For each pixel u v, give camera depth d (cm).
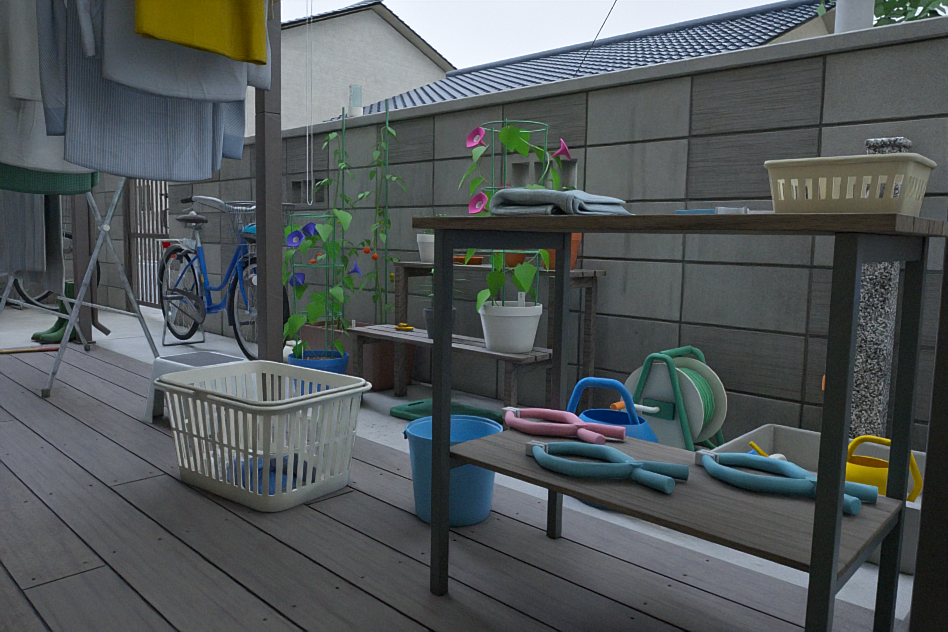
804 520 97.3
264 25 166.1
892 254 88.8
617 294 244.8
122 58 154.6
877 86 184.4
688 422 198.8
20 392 281.1
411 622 118.8
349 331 273.9
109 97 166.0
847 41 187.8
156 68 161.6
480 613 122.1
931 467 111.7
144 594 125.9
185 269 396.9
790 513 99.8
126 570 134.8
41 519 157.5
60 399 270.8
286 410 161.0
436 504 126.5
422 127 308.8
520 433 139.2
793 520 97.3
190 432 177.2
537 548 148.5
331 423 173.9
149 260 540.2
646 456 125.6
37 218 285.1
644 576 136.6
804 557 85.7
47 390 273.4
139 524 156.4
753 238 210.3
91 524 155.6
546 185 273.6
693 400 197.3
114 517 159.8
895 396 105.2
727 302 217.3
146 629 114.6
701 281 222.9
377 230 335.2
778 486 106.3
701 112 219.2
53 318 526.5
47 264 302.5
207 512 164.0
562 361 149.4
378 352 296.5
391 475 192.5
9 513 160.3
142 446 213.6
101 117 165.4
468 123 289.3
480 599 126.9
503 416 150.5
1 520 156.3
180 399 177.1
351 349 307.0
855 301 76.9
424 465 157.8
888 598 107.4
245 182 420.2
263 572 135.4
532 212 114.3
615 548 149.0
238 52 164.9
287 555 142.9
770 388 209.6
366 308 344.9
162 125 178.3
